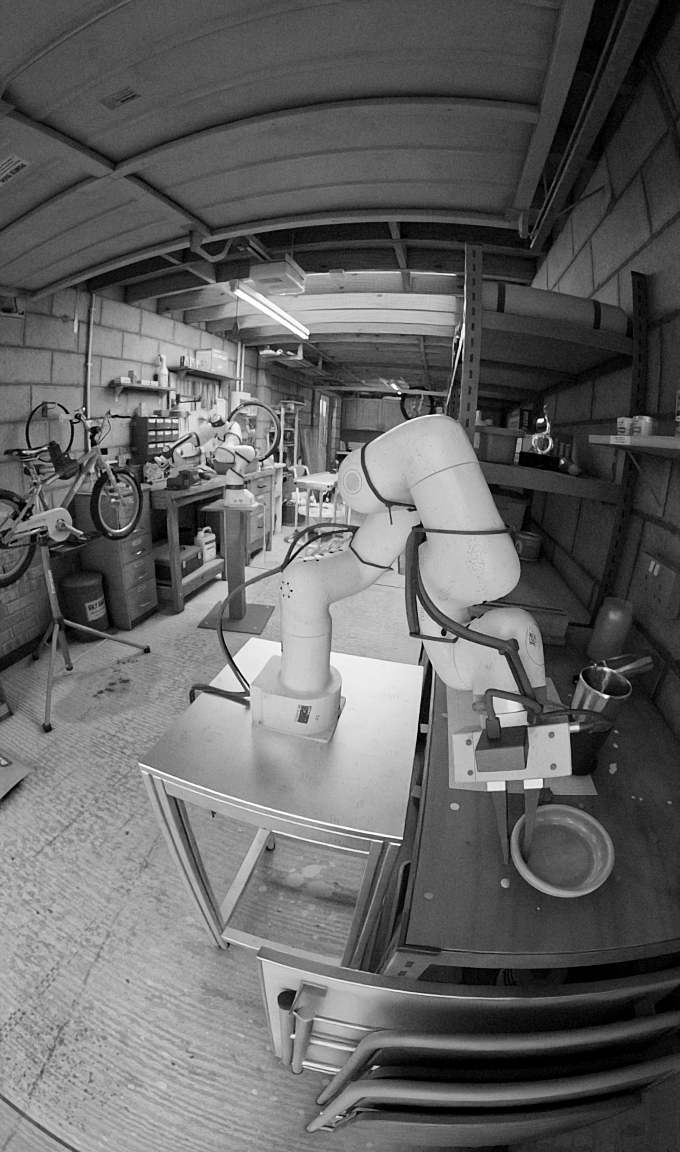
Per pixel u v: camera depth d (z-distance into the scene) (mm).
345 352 4683
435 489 375
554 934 243
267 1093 393
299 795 505
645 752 465
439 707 606
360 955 609
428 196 885
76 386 2168
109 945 725
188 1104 325
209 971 723
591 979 387
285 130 601
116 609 2529
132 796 1303
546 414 934
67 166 575
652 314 610
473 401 823
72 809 1174
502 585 362
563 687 649
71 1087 265
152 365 2849
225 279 2168
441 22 222
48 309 1750
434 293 2246
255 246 1470
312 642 592
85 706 1761
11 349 1605
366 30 266
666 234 459
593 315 724
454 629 353
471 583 369
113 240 1098
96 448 1681
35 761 1347
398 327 3396
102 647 2310
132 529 2037
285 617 592
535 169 596
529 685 312
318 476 3581
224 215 1043
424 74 375
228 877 1044
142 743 1591
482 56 286
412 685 772
